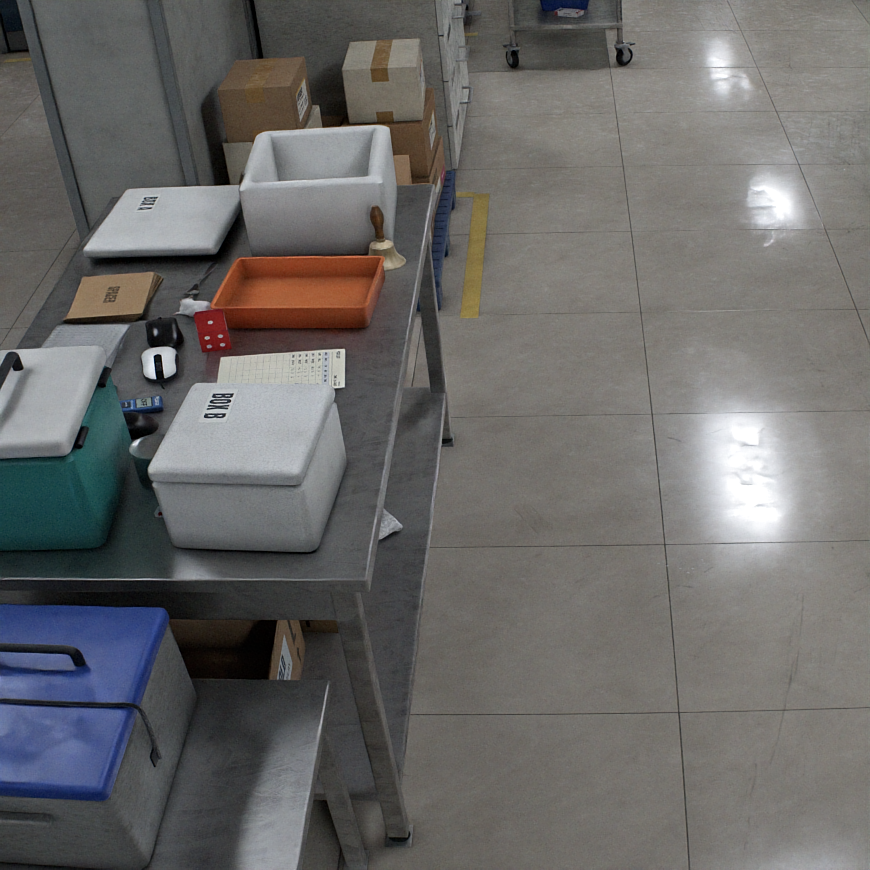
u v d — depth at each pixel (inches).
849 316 165.35
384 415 95.74
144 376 101.09
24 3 140.82
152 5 140.78
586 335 164.71
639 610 124.25
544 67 244.66
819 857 99.35
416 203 124.08
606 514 136.15
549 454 145.08
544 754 110.35
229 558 83.70
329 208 112.81
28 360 86.69
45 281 184.97
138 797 74.25
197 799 79.55
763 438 145.27
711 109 223.72
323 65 188.22
